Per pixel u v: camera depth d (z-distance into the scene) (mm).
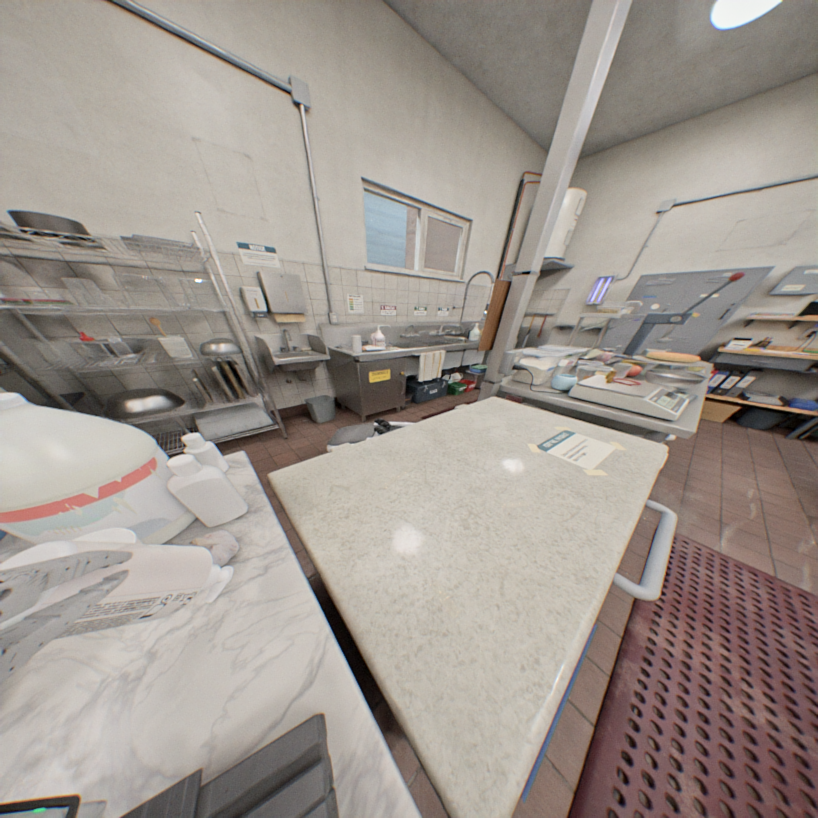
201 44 1101
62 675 217
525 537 392
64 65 963
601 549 375
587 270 3062
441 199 2195
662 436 777
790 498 1466
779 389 2366
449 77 1751
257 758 161
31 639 110
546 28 1488
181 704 203
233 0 1104
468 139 2061
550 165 642
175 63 1100
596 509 451
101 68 1008
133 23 1000
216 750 182
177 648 236
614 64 1692
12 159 996
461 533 397
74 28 939
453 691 231
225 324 1716
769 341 2247
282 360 1738
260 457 1755
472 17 1440
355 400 2222
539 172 2721
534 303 3664
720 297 2157
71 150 1060
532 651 260
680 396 873
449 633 273
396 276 2326
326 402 2199
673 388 1000
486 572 338
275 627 253
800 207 1948
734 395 2390
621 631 832
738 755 595
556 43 1569
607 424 973
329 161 1595
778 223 2040
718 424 2460
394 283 2353
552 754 596
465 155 2117
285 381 2205
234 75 1209
